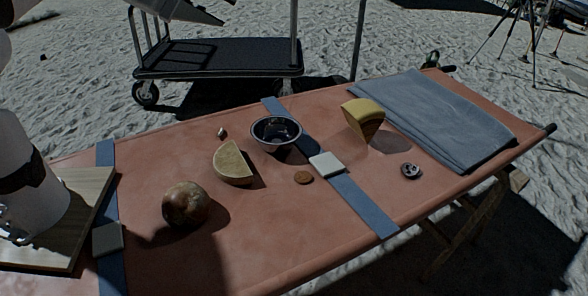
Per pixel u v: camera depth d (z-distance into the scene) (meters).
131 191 0.602
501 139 0.788
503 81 2.621
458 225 1.225
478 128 0.830
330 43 3.003
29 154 0.432
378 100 0.913
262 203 0.600
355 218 0.575
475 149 0.743
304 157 0.721
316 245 0.523
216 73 1.669
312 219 0.571
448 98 0.956
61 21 4.249
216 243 0.519
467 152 0.728
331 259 0.499
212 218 0.564
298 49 1.973
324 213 0.584
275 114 0.853
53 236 0.468
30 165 0.430
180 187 0.537
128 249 0.492
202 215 0.537
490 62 3.047
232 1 0.262
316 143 0.761
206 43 2.042
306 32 3.279
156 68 1.688
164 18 0.239
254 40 2.101
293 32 1.590
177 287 0.443
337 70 2.444
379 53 2.860
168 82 2.179
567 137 1.887
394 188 0.646
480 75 2.667
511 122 0.915
